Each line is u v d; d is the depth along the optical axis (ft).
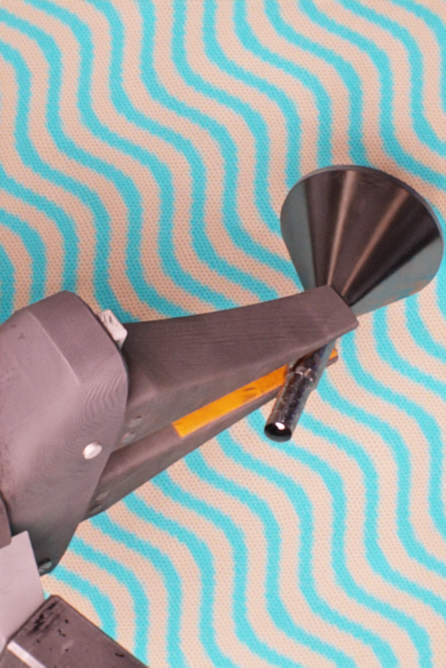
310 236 1.781
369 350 2.069
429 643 2.006
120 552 2.035
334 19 2.144
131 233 2.103
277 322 1.650
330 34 2.141
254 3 2.151
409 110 2.120
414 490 2.038
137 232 2.103
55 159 2.122
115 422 1.391
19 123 2.132
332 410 2.058
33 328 1.363
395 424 2.053
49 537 1.517
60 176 2.118
